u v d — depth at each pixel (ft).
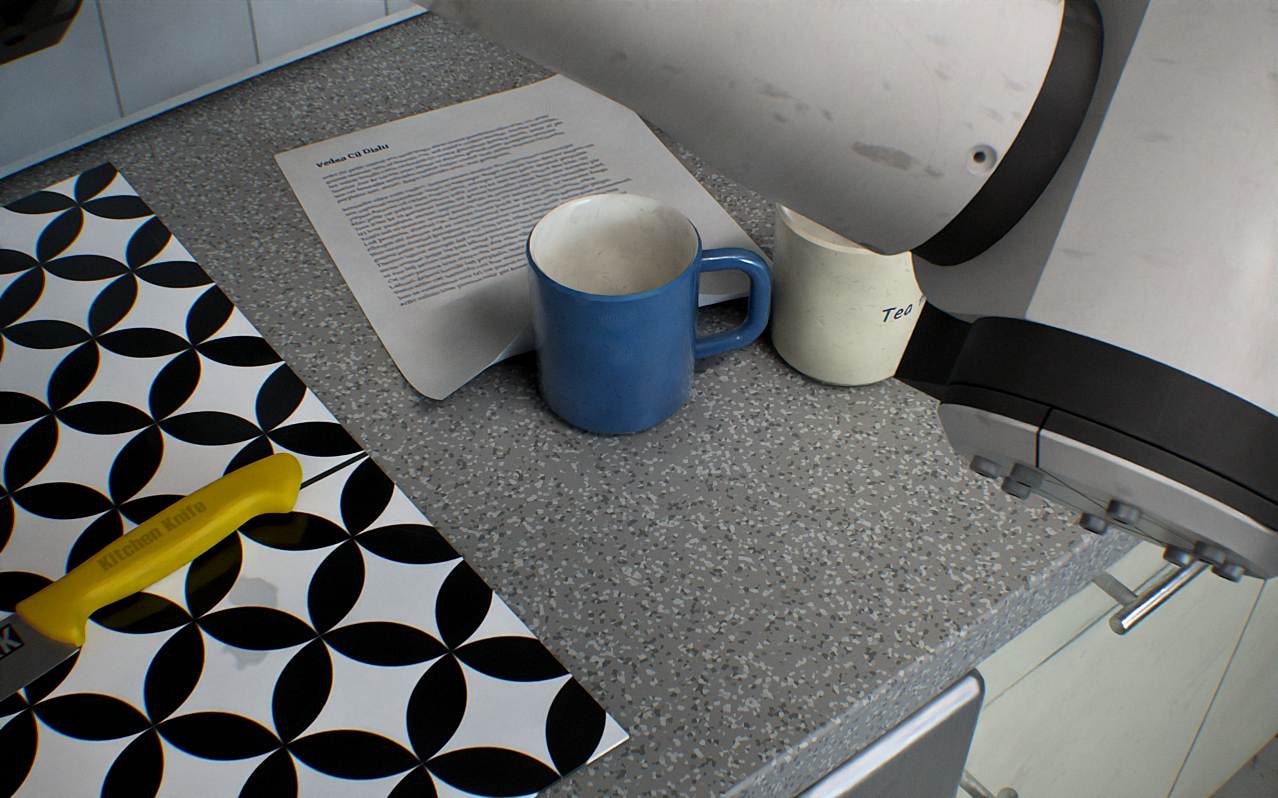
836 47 0.889
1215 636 3.716
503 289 2.784
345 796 2.002
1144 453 0.854
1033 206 0.959
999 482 2.451
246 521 2.335
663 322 2.364
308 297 2.766
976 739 2.945
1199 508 0.854
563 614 2.248
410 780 2.023
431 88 3.282
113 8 3.007
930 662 2.208
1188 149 0.877
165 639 2.184
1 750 2.029
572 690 2.138
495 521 2.379
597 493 2.425
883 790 2.386
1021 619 2.352
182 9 3.115
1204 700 4.023
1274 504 0.860
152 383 2.583
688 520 2.386
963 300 0.995
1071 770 3.527
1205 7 0.894
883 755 2.333
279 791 2.003
